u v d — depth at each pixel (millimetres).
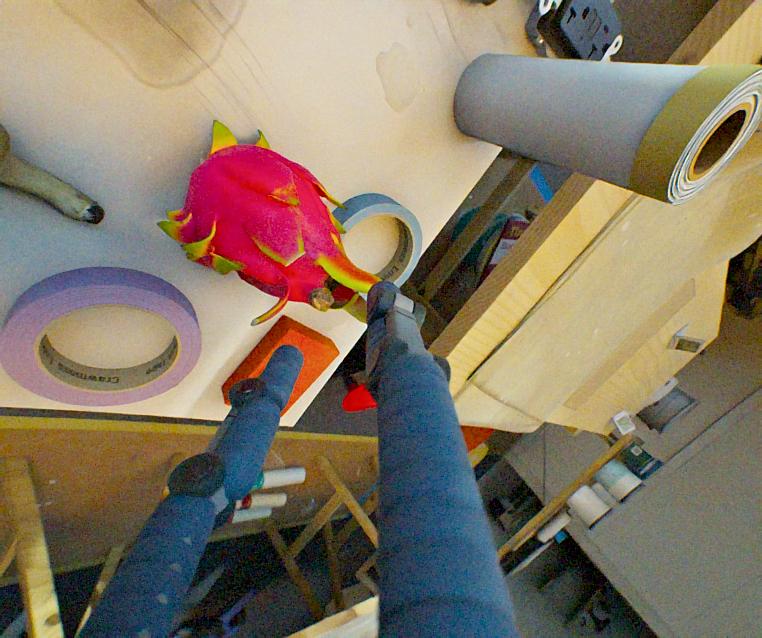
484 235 1262
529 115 231
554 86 217
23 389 256
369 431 2021
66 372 248
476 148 327
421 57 255
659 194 189
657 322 917
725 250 730
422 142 296
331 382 1595
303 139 249
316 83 232
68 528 1335
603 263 551
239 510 1771
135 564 78
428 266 1461
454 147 314
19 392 256
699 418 2791
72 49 176
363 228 318
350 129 261
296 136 245
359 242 325
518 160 1085
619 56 1305
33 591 877
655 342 1029
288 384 150
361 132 266
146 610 71
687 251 703
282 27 208
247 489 105
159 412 325
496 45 278
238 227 187
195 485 94
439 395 67
